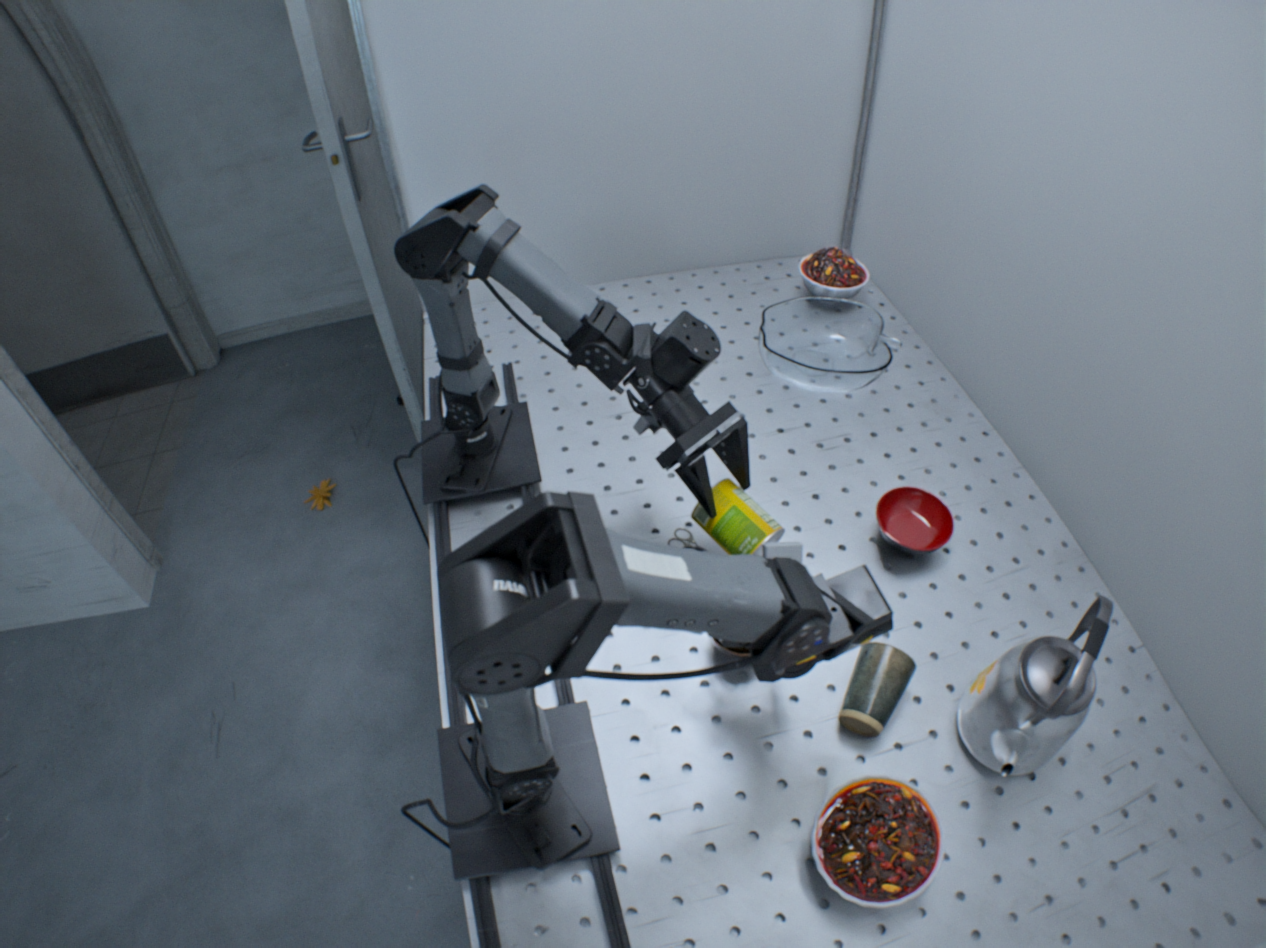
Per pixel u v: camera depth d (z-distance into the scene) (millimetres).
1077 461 922
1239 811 643
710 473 1071
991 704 689
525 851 666
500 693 443
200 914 1199
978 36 888
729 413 840
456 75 1059
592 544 420
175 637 1704
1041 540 955
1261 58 512
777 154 1310
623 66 1116
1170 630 763
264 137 2085
